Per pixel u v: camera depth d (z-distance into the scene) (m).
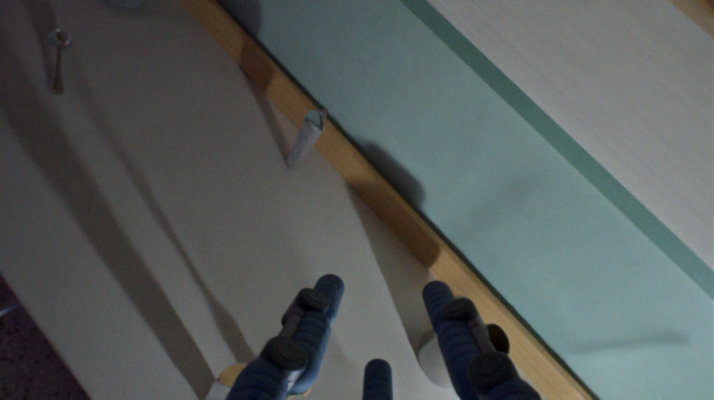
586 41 0.387
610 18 0.368
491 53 0.449
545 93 0.432
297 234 0.534
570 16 0.386
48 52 0.506
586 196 0.454
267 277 0.473
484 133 0.498
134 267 0.403
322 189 0.610
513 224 0.531
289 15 0.613
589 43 0.387
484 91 0.474
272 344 0.110
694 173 0.381
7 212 0.375
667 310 0.455
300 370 0.108
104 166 0.452
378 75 0.559
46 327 0.338
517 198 0.510
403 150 0.592
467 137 0.516
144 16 0.641
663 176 0.398
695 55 0.343
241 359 0.403
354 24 0.546
